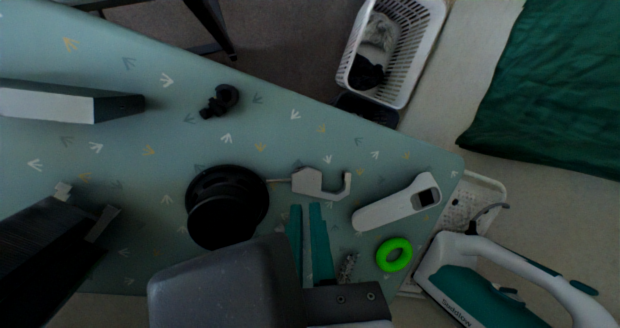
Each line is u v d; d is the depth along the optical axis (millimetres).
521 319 301
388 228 367
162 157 254
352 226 349
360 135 300
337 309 101
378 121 1105
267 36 986
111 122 232
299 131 280
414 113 953
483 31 742
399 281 416
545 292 451
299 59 1046
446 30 903
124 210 264
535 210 499
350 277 384
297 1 968
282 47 1014
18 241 165
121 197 259
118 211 256
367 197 337
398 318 474
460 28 838
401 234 378
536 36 511
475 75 727
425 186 300
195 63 232
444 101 819
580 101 414
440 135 796
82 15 202
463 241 403
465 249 399
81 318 287
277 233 53
